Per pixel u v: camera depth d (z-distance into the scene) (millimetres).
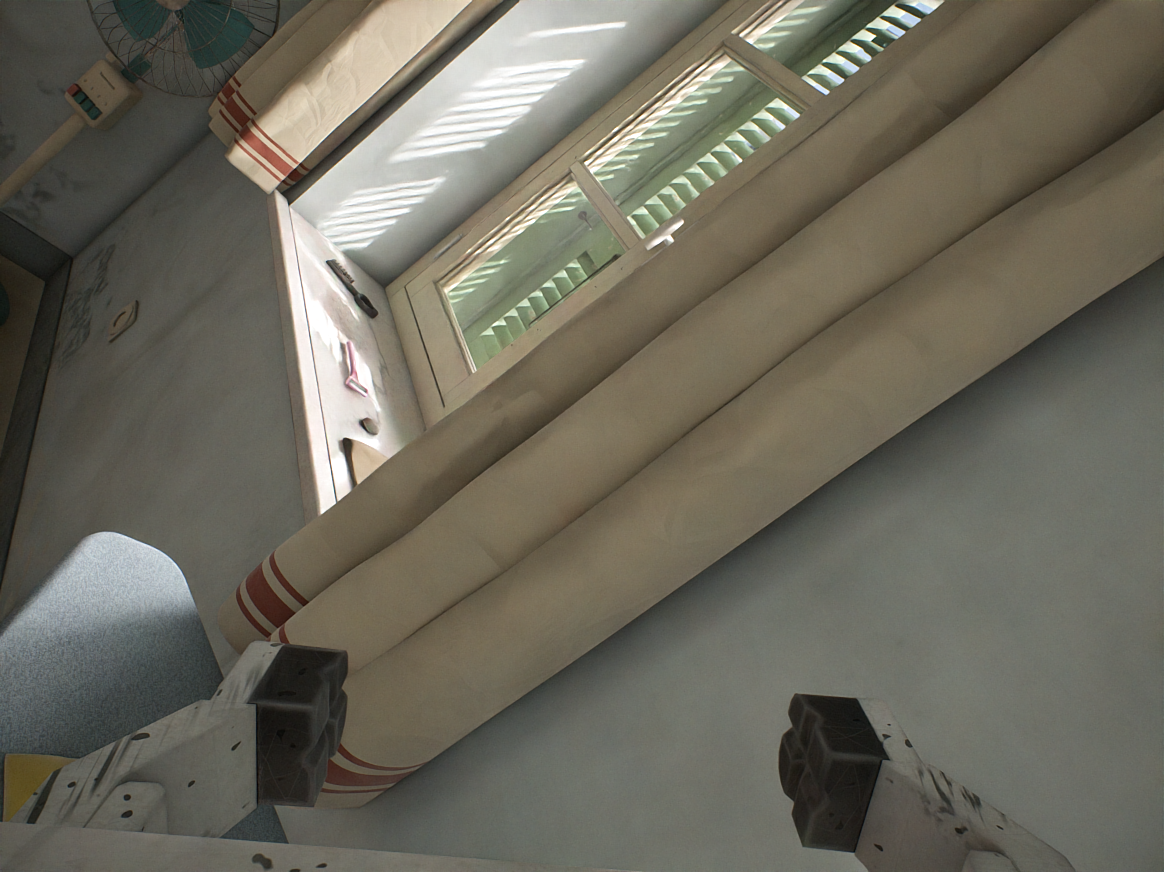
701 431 582
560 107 1628
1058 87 527
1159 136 487
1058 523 555
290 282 1334
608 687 679
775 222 611
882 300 549
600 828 622
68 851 74
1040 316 529
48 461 1592
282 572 702
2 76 1889
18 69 1890
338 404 1195
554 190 1626
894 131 593
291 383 1152
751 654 626
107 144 2059
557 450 598
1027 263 502
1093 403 582
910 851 112
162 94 2025
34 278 2198
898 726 123
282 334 1244
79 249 2208
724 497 558
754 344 575
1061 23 579
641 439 601
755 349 577
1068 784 482
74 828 78
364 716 628
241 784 111
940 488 611
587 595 582
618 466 608
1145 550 519
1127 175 486
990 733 516
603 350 643
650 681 661
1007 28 574
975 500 592
